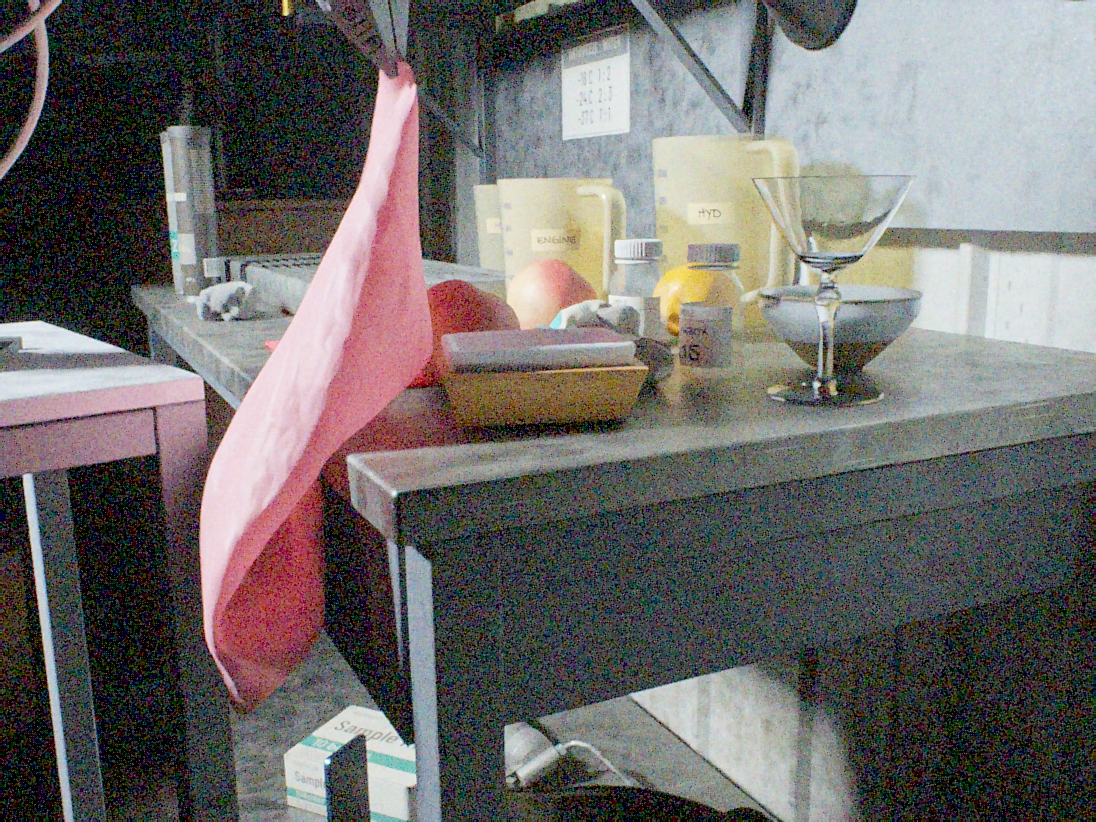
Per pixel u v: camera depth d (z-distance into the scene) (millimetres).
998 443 679
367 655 639
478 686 550
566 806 1224
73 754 1057
